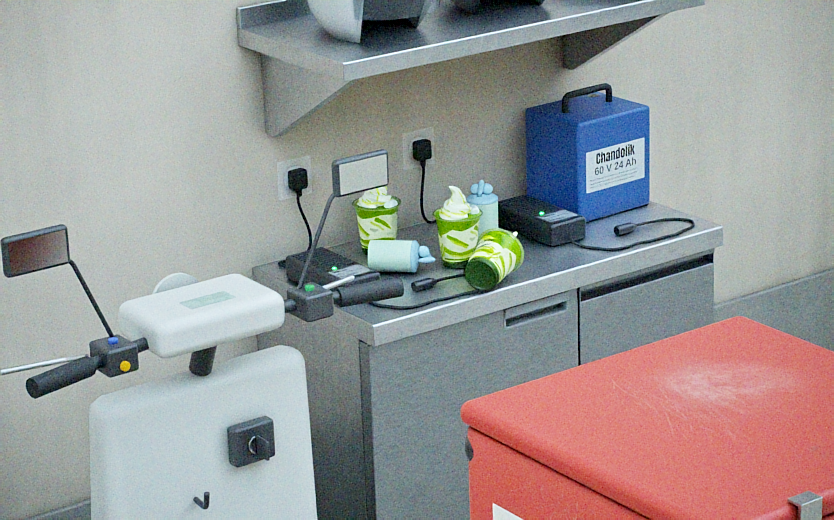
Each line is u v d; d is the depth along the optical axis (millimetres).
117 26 4127
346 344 4203
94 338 4266
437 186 4658
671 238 4512
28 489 4265
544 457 2590
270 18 4299
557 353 4425
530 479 2627
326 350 4268
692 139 5052
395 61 4062
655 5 4396
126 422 3665
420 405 4252
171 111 4239
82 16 4080
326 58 4039
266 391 3814
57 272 4183
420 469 4292
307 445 3893
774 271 5317
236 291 3719
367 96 4496
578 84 4813
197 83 4257
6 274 3435
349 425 4259
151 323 3612
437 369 4254
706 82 5033
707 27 4992
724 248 5200
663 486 2472
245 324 3674
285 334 4383
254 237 4422
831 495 2449
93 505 3742
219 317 3643
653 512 2444
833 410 2653
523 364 4379
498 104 4698
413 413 4247
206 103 4279
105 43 4121
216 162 4326
